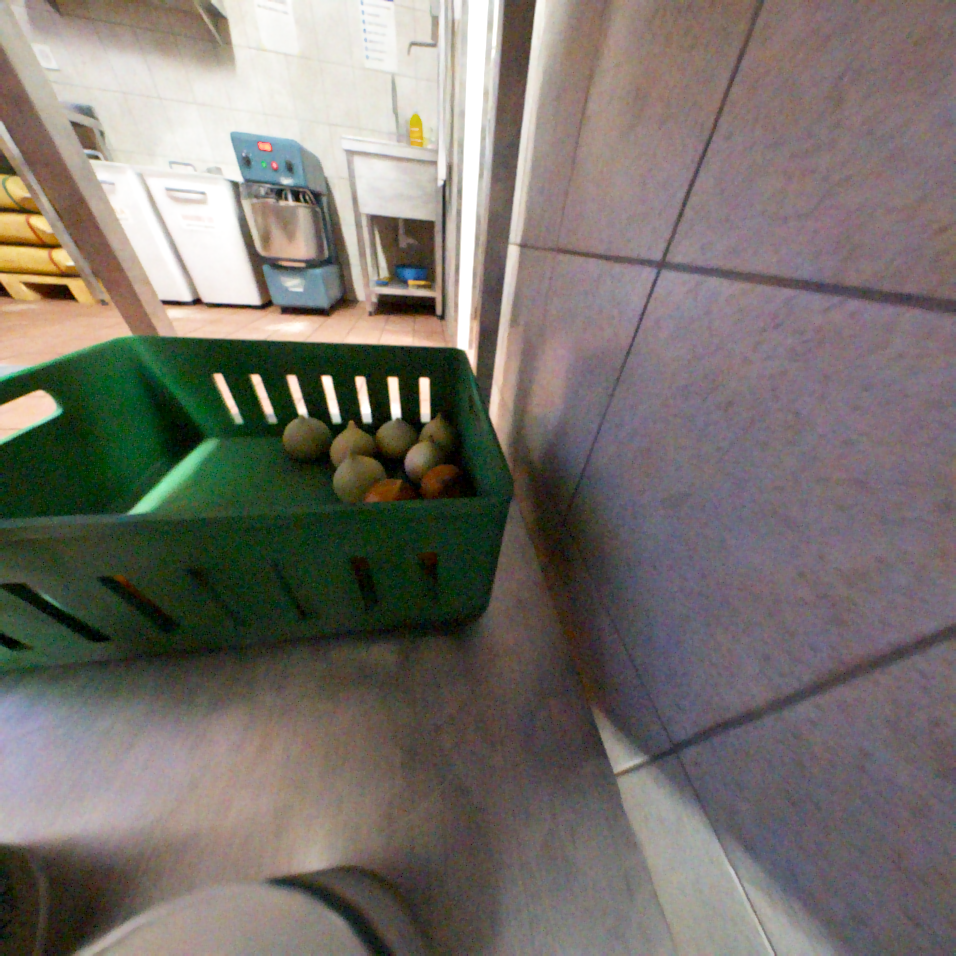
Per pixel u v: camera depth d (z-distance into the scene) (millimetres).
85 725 225
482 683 267
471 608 296
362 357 466
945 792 94
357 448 430
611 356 255
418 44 1616
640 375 221
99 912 167
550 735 242
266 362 450
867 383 107
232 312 1955
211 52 1727
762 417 141
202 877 178
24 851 179
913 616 99
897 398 101
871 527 107
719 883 171
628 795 250
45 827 188
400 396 514
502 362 616
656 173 201
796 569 130
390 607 272
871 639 108
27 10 1568
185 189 1608
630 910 181
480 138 1209
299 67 1803
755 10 140
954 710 91
